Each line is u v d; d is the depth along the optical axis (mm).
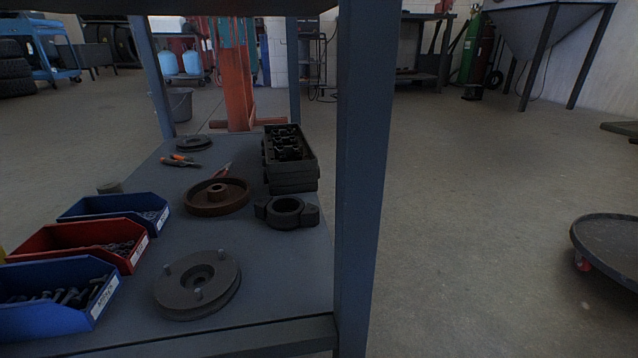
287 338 450
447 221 1057
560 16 2366
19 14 5306
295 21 1217
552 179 1367
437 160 1578
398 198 1208
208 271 561
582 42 2689
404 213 1106
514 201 1184
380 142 308
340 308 421
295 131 1190
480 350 621
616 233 868
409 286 782
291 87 1339
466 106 2811
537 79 3166
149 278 562
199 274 555
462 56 3759
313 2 417
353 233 359
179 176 975
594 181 1348
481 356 609
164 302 480
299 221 709
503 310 712
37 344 443
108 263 527
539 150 1718
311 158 917
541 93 3132
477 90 3118
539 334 655
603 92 2551
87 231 618
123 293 529
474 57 3132
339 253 388
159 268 586
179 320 473
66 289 534
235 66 1426
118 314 489
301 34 2782
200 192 858
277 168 816
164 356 424
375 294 758
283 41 3564
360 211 345
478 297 747
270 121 2187
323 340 455
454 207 1143
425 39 3855
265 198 758
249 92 2120
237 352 432
